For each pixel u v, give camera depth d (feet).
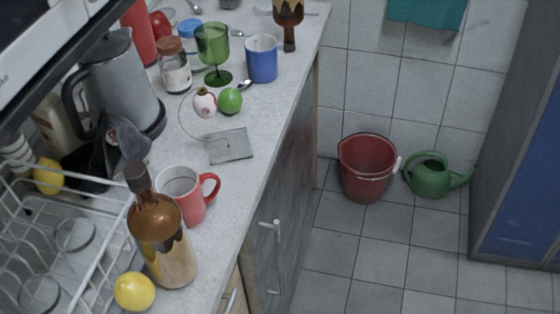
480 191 5.665
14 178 3.065
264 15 4.412
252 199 2.869
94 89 2.891
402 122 6.153
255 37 3.606
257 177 2.992
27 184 2.924
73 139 3.004
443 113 5.862
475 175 6.152
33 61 1.491
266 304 3.835
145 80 3.094
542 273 5.450
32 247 2.298
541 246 5.083
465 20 4.864
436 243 5.896
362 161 6.639
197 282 2.480
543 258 5.230
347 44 5.533
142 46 3.726
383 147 6.322
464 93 5.540
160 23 3.922
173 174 2.705
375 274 5.637
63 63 1.658
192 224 2.695
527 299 5.221
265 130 3.293
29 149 2.802
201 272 2.524
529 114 4.044
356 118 6.330
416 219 6.180
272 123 3.341
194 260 2.408
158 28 3.924
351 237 6.037
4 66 1.359
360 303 5.375
